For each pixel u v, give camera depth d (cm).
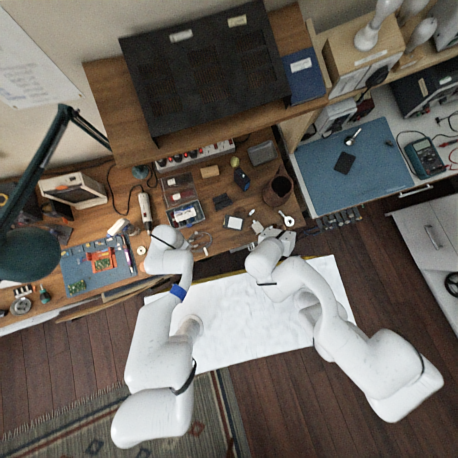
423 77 109.9
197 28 69.1
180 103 73.1
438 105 123.9
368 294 183.0
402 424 171.8
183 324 105.8
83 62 74.2
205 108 66.0
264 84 74.3
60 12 63.2
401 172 118.9
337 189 117.5
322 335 54.9
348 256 186.9
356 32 76.6
